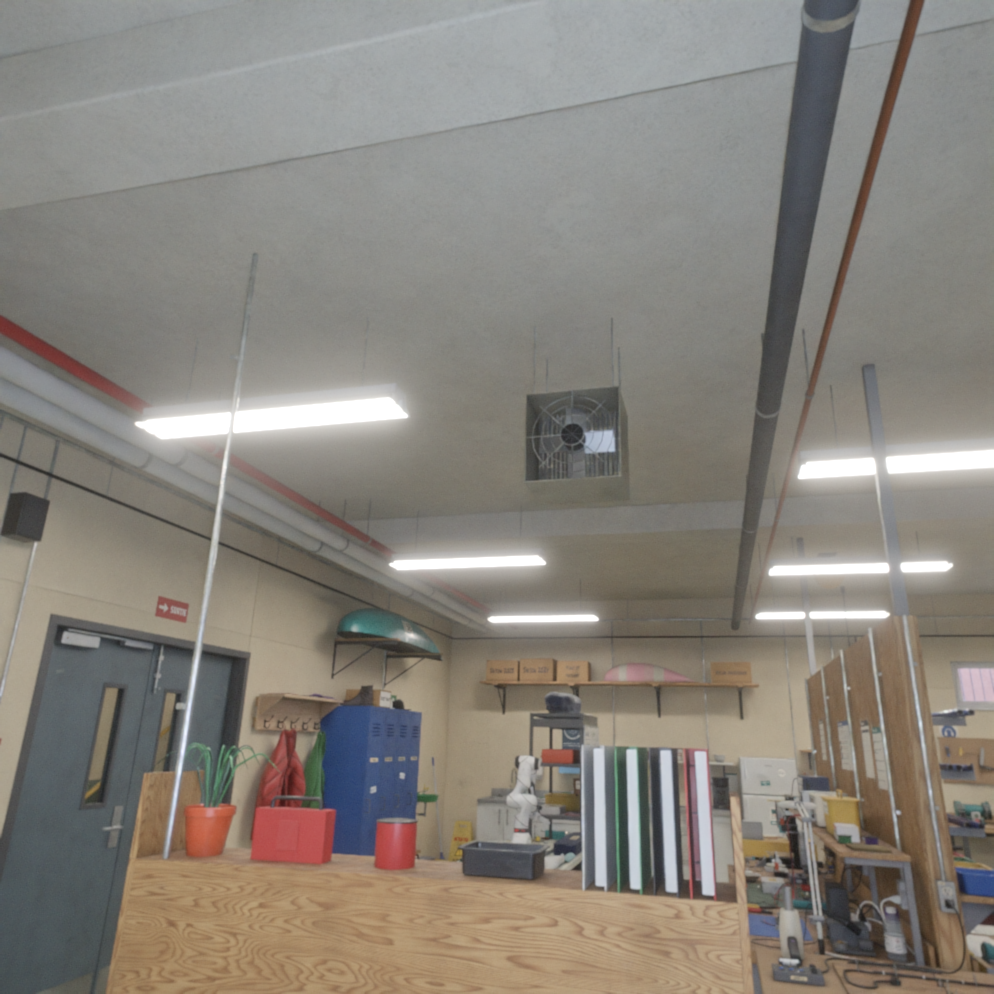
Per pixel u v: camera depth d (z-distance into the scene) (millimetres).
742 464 4928
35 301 3286
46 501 3895
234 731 5478
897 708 3240
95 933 4321
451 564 5943
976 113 2206
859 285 3010
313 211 2667
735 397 3988
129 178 2225
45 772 4049
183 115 1995
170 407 3385
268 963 1763
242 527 5685
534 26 1720
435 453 4879
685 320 3280
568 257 2876
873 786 3857
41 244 2903
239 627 5584
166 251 2915
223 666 5527
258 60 1843
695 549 7087
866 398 3587
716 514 5639
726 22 1701
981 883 2950
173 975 1813
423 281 3050
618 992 1563
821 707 5534
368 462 5072
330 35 1804
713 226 2688
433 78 1858
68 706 4206
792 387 3864
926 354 3518
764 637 9109
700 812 1643
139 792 4681
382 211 2655
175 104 1962
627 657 9455
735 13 1681
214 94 1927
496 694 9746
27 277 3116
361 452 4897
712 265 2904
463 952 1661
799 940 2874
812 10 1500
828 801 3701
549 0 1662
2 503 3781
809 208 2008
